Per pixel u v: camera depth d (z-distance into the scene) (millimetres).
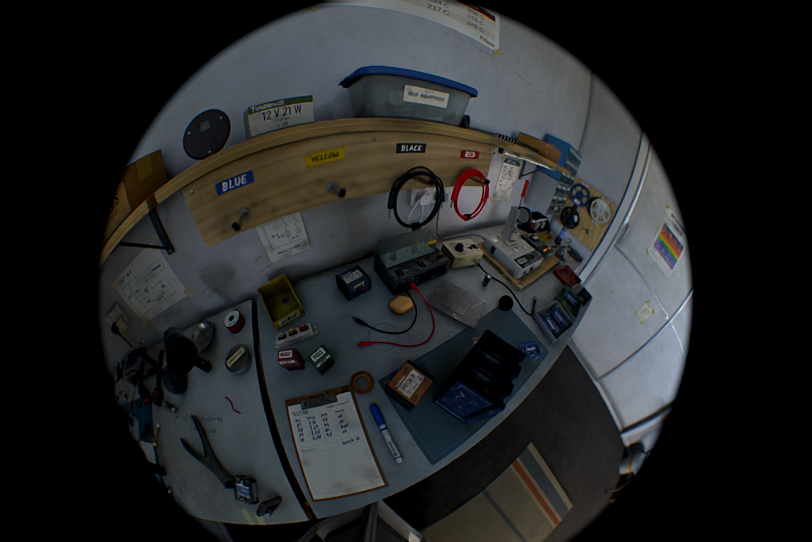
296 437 295
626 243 688
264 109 147
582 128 575
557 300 546
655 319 501
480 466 855
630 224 603
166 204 196
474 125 449
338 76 229
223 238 208
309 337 449
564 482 614
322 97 257
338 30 121
